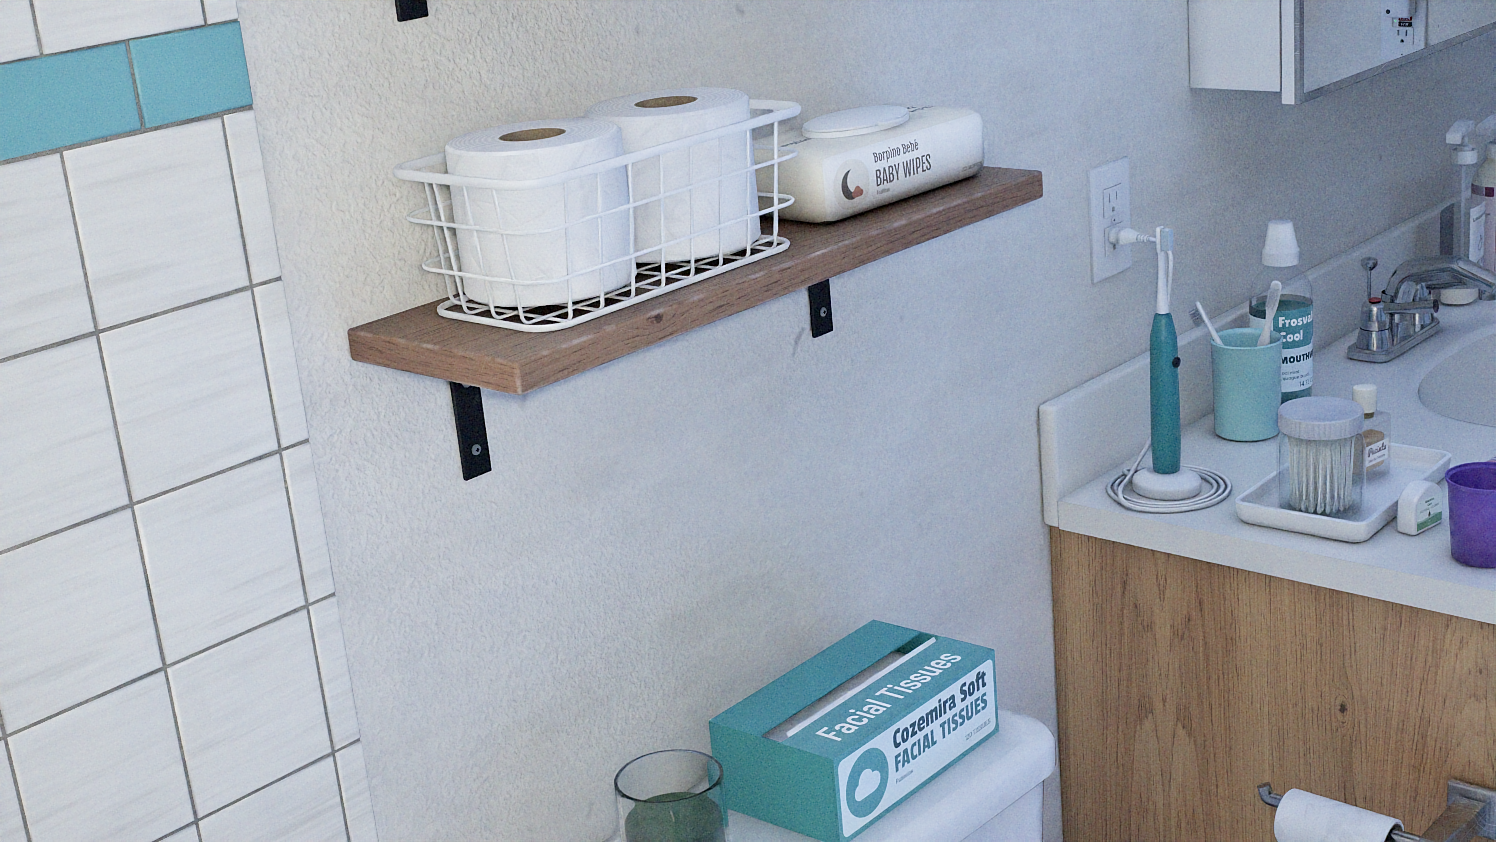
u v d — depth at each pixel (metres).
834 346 1.680
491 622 1.437
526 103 1.387
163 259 1.183
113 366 1.169
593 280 1.265
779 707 1.559
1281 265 2.082
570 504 1.478
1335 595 1.771
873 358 1.722
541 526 1.459
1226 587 1.848
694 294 1.301
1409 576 1.702
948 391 1.812
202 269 1.204
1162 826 1.986
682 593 1.585
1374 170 2.396
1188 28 2.027
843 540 1.730
